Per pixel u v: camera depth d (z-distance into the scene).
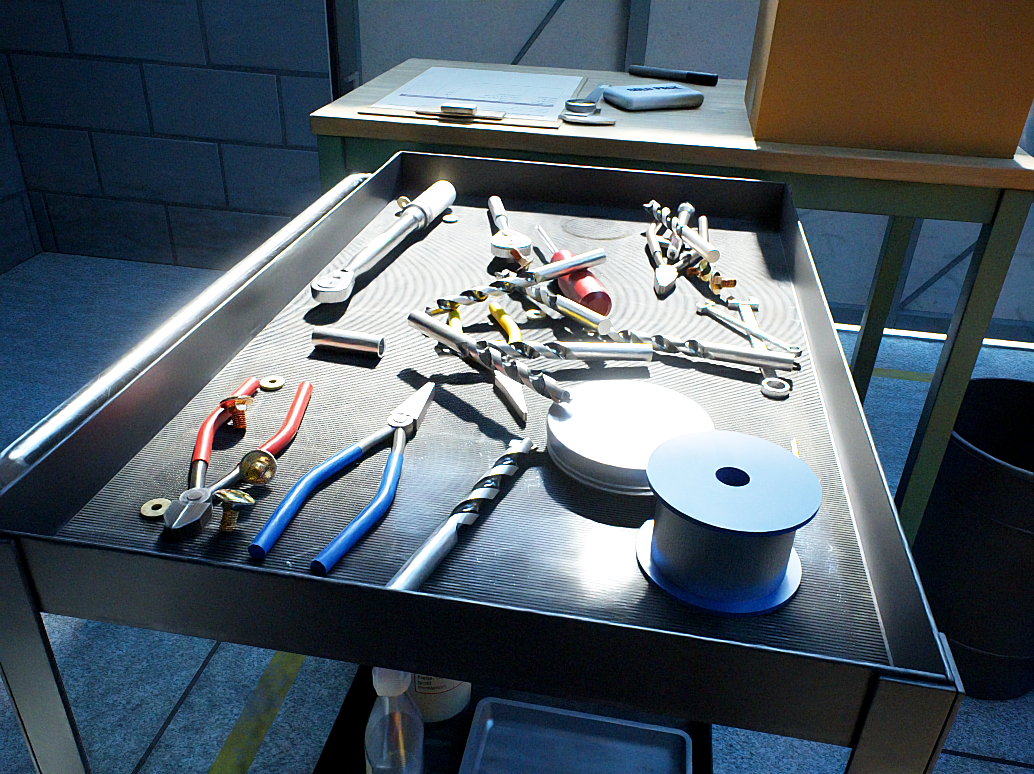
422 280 0.716
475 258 0.764
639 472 0.453
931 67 0.860
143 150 2.506
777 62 0.882
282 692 1.279
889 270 1.300
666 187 0.883
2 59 2.447
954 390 0.990
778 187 0.863
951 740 1.249
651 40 2.165
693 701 0.341
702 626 0.385
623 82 1.191
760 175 0.915
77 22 2.354
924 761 0.330
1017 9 0.824
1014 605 1.206
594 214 0.881
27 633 0.390
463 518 0.428
